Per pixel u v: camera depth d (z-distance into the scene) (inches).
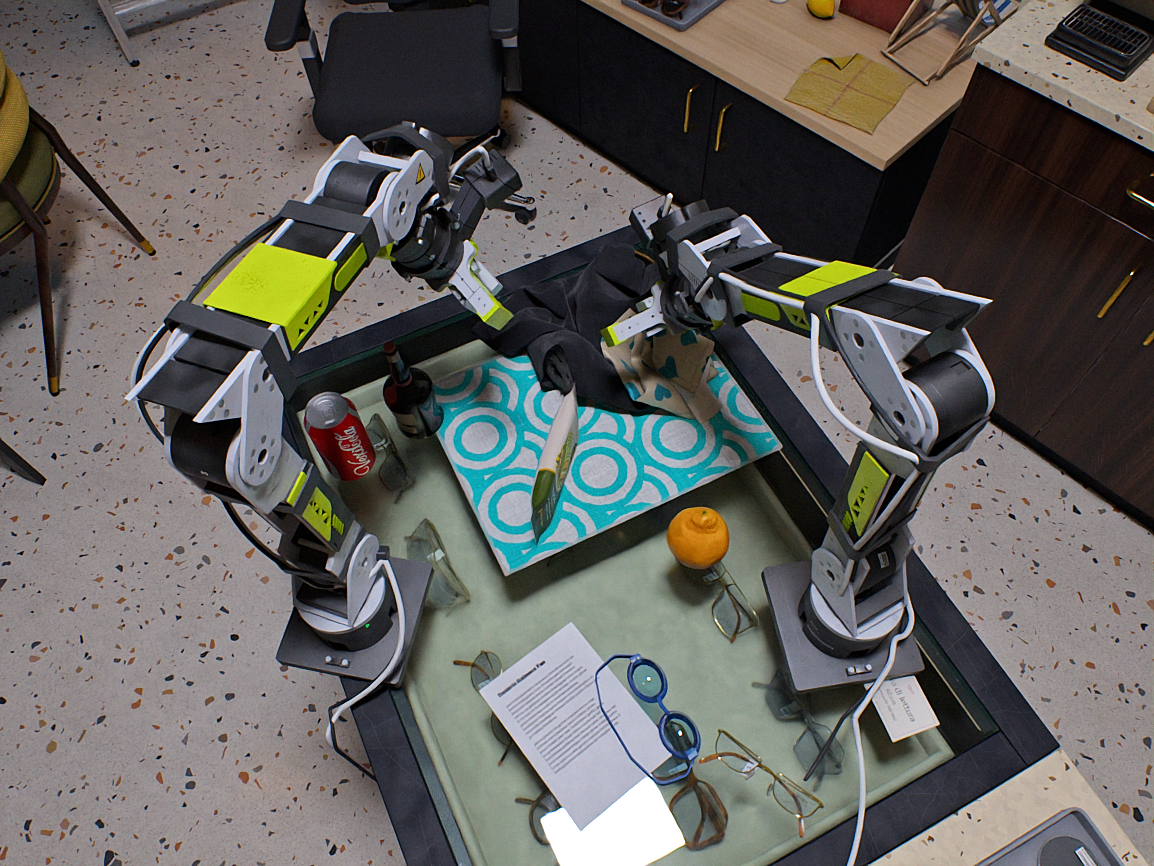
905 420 24.05
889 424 24.34
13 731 70.17
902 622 35.69
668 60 82.66
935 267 73.35
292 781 67.54
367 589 34.75
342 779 67.51
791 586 37.56
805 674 35.55
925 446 24.06
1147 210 56.59
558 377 42.81
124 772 68.24
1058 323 67.56
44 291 81.50
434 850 33.10
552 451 38.88
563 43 92.81
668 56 82.31
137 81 114.73
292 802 66.72
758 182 84.21
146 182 104.15
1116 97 54.56
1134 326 62.70
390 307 92.39
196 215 100.81
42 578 77.29
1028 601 73.08
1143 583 73.50
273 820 66.07
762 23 80.91
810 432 42.28
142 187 103.71
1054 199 61.17
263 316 23.82
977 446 81.12
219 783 67.61
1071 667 70.01
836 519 30.31
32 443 84.94
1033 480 79.05
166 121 110.05
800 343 88.07
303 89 112.33
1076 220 60.91
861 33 79.68
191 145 107.38
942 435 23.76
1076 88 55.12
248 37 118.89
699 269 31.45
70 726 70.27
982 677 35.79
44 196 79.19
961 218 68.21
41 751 69.27
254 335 22.98
